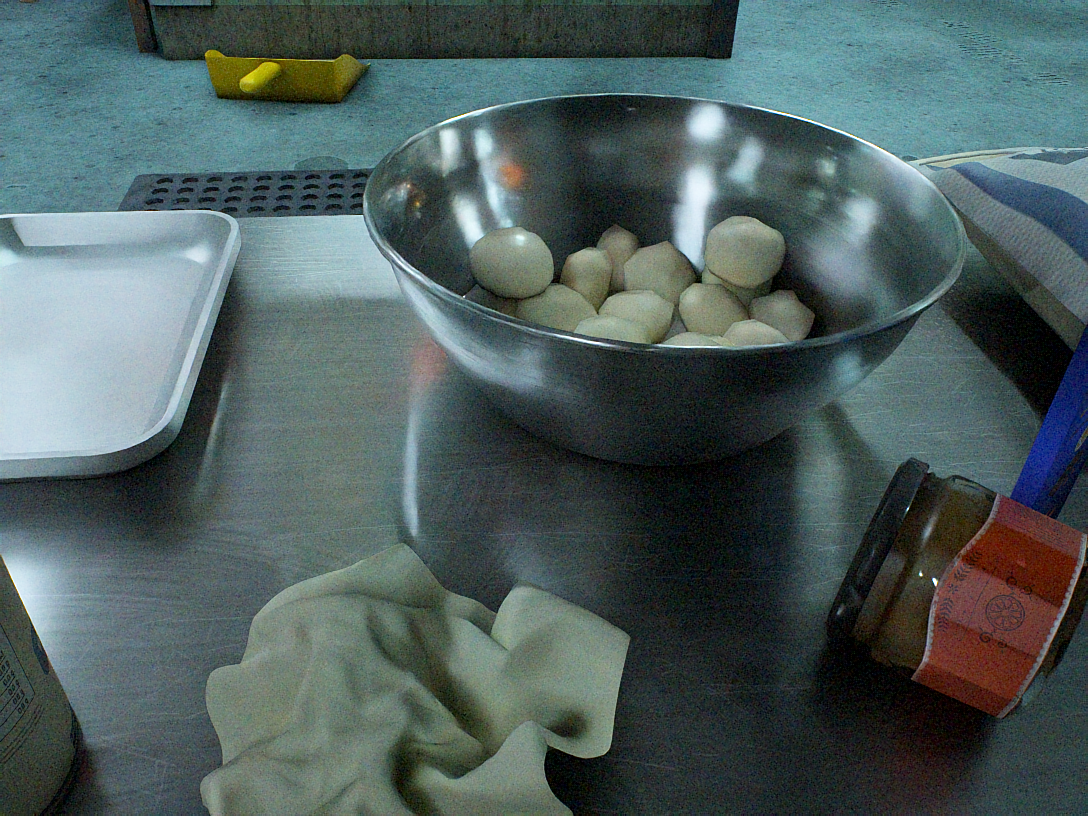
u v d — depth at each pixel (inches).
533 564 17.56
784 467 20.03
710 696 15.29
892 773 14.25
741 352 14.96
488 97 64.50
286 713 13.58
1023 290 23.77
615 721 14.86
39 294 24.33
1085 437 16.22
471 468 19.73
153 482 19.13
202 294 24.30
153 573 17.15
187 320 23.45
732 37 72.31
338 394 21.74
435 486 19.25
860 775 14.21
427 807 13.04
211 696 13.80
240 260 26.84
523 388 17.12
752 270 22.45
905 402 22.07
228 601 16.66
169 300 24.25
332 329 24.00
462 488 19.22
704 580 17.34
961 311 25.54
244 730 13.84
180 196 49.62
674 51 72.95
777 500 19.17
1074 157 24.21
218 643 15.91
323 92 62.09
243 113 60.77
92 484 19.04
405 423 20.92
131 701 14.95
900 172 21.48
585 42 71.80
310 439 20.38
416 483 19.31
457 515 18.57
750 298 23.85
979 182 25.57
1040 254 22.76
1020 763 14.44
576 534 18.22
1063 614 13.15
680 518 18.66
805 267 23.67
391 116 61.02
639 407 16.39
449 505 18.80
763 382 15.95
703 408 16.34
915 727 14.91
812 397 16.96
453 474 19.56
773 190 24.49
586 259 23.51
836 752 14.51
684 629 16.39
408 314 24.69
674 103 24.83
